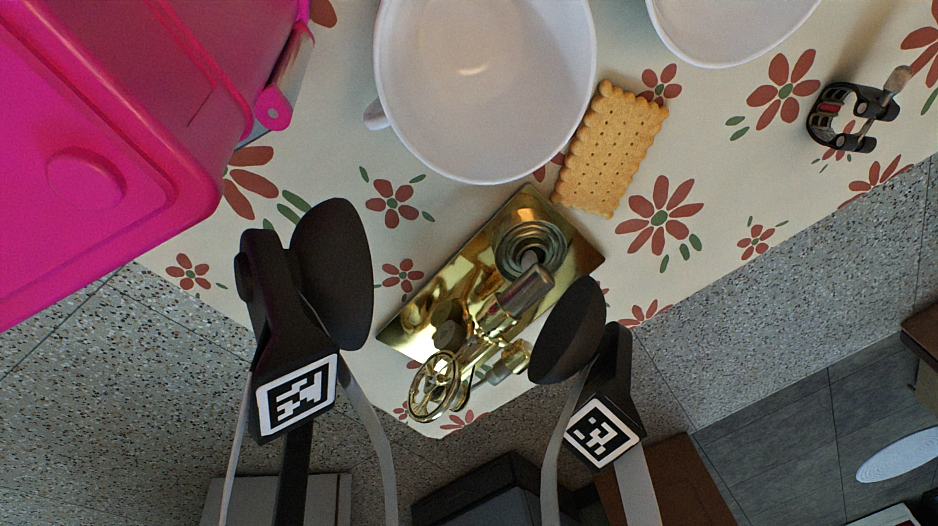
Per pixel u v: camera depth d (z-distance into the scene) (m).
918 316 1.796
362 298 0.111
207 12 0.119
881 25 0.278
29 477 1.440
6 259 0.088
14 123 0.074
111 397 1.289
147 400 1.322
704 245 0.370
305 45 0.188
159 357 1.228
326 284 0.110
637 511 0.133
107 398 1.288
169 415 1.380
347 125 0.256
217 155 0.097
